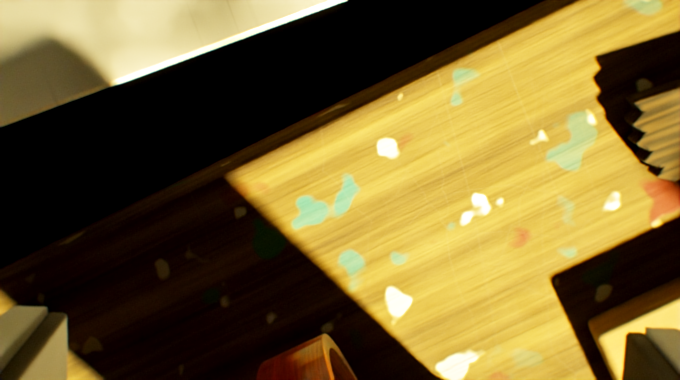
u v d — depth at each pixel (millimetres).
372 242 396
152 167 1220
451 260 397
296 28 1173
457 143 389
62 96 363
